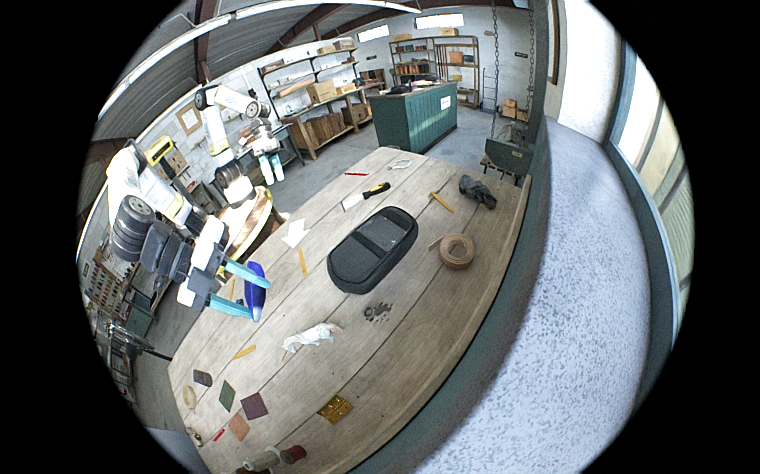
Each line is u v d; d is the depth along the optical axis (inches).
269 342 15.68
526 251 10.03
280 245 24.37
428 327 14.95
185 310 56.76
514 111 112.65
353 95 141.55
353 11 83.53
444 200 24.12
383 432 7.80
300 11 55.94
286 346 11.92
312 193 90.82
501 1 37.42
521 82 100.26
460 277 17.29
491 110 141.31
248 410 10.11
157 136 39.71
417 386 11.81
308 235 24.50
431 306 16.11
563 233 3.81
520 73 94.02
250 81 72.85
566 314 2.59
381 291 17.93
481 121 121.60
